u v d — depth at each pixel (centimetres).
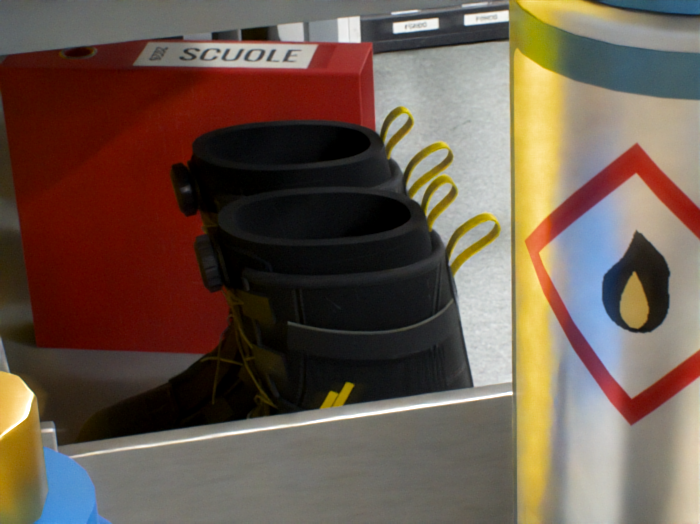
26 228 184.9
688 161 30.6
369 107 182.1
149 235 183.3
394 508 105.9
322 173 150.5
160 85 176.0
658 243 31.3
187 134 177.9
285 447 103.2
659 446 32.8
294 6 110.2
